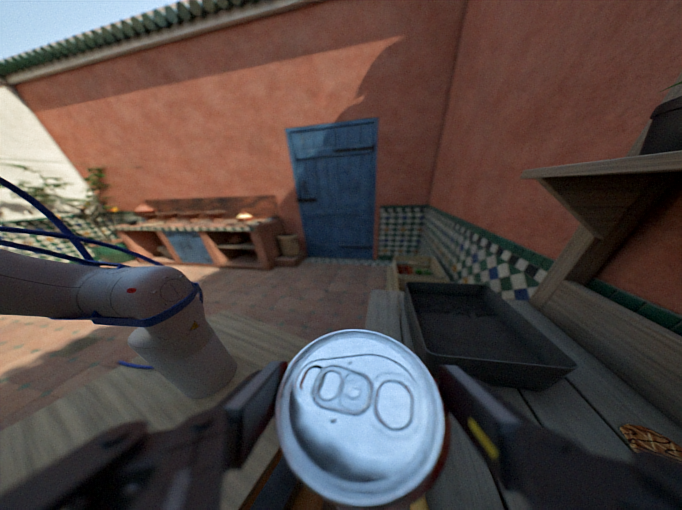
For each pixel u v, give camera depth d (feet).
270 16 5.383
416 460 0.202
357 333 0.334
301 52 5.660
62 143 9.123
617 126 1.352
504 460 0.168
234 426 0.187
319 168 7.388
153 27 5.766
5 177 8.040
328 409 0.245
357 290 6.465
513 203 2.401
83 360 4.126
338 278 7.394
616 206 1.102
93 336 4.817
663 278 1.080
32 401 3.324
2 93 7.855
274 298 6.199
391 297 1.938
